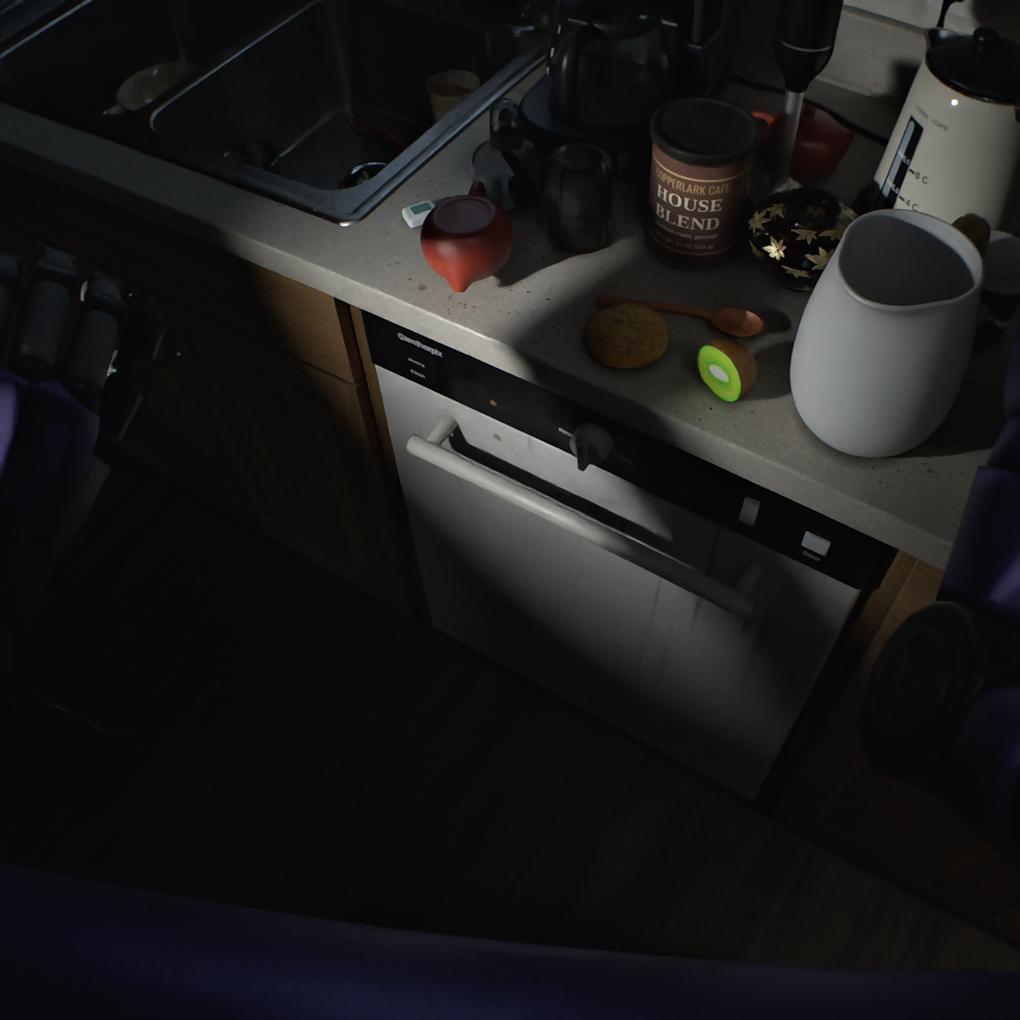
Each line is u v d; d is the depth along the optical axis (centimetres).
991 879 121.6
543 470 110.9
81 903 7.9
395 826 158.2
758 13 116.9
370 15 136.3
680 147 87.8
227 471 166.0
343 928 8.2
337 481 144.2
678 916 148.0
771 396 88.2
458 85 130.7
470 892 151.5
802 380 79.8
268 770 164.4
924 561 85.2
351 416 125.8
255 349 127.1
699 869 152.1
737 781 144.4
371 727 168.5
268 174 110.3
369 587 168.2
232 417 148.3
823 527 90.1
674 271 98.2
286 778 163.5
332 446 136.9
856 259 79.0
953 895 131.5
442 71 136.8
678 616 118.0
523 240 101.7
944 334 70.0
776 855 152.7
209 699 172.4
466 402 108.7
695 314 92.6
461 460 109.4
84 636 180.5
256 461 155.5
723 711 129.9
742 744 134.1
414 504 135.8
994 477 59.5
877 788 121.1
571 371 90.8
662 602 117.7
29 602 61.5
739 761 138.8
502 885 152.0
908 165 89.0
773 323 93.6
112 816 160.0
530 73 120.9
